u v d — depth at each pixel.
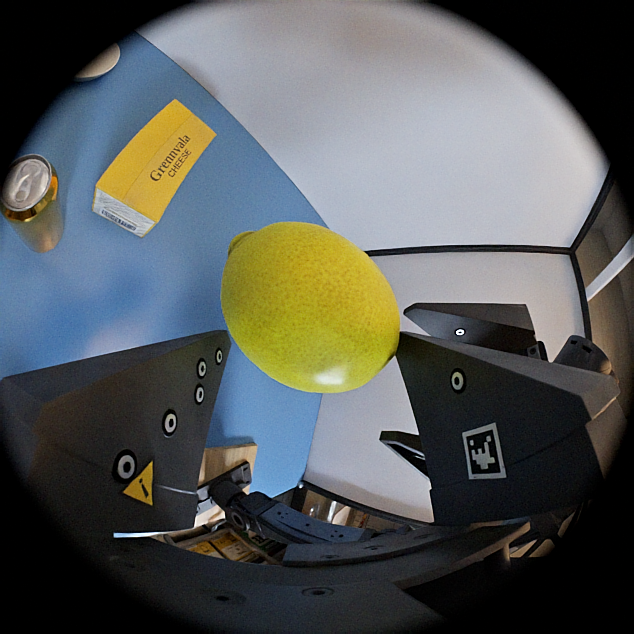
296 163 0.517
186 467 0.055
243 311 0.076
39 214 0.083
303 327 0.072
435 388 0.069
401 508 0.492
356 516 1.145
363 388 0.710
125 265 0.261
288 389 0.614
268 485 0.539
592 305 0.772
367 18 0.135
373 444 0.624
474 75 0.171
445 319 0.127
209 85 0.291
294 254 0.072
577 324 0.365
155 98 0.222
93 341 0.223
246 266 0.077
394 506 0.506
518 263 0.533
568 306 0.397
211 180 0.372
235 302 0.078
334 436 0.700
